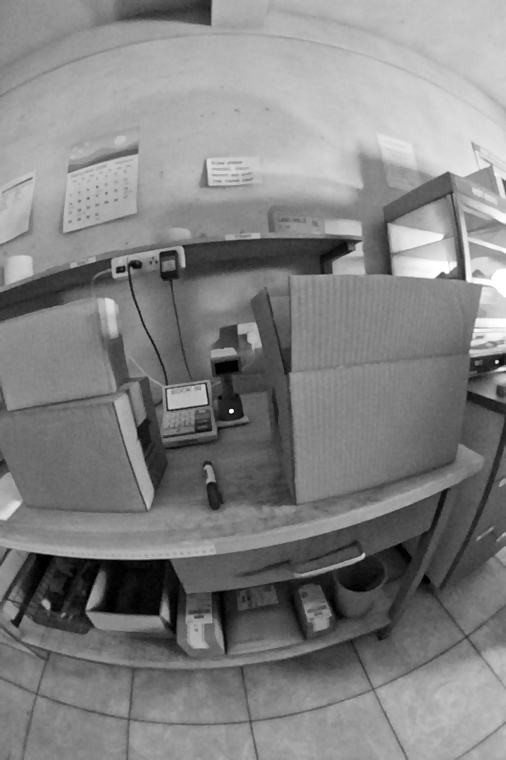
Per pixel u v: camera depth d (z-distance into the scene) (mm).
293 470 322
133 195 688
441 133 767
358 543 368
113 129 598
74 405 286
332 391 298
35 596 534
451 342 297
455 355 309
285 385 299
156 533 295
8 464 292
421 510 391
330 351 281
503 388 491
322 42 546
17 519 280
